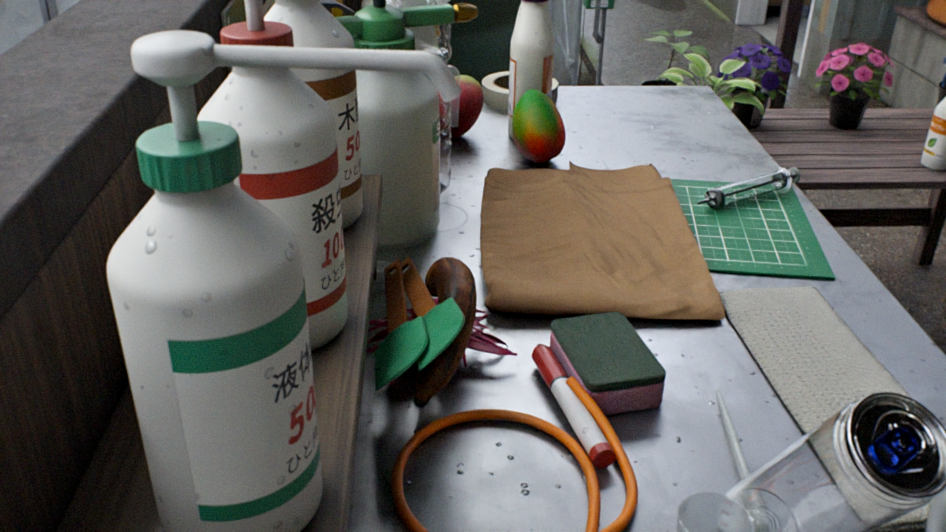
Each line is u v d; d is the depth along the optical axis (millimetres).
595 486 608
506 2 1722
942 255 2712
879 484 423
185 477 402
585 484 622
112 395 550
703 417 687
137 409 404
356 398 543
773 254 910
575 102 1325
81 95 568
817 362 742
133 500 466
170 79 338
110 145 551
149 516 456
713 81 2129
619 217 962
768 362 743
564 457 646
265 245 374
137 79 605
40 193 452
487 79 1337
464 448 654
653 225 946
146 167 356
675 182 1066
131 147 590
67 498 481
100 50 657
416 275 806
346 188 718
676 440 663
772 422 682
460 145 1173
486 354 758
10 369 417
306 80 660
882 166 2127
